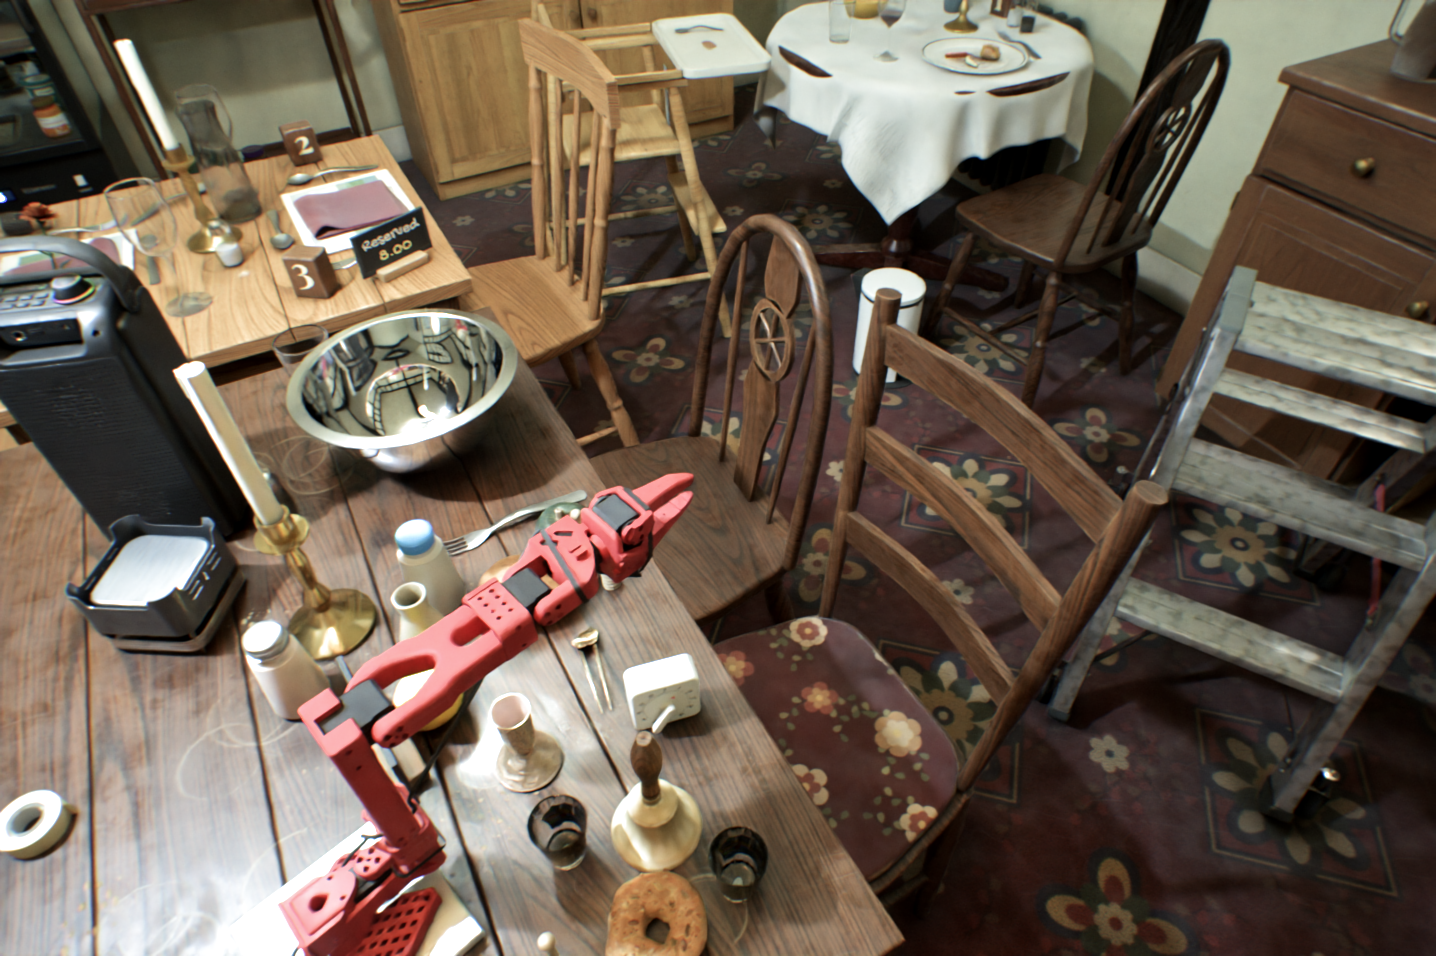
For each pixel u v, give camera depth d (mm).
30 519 1048
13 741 833
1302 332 1290
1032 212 2189
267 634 788
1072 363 2486
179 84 2965
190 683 879
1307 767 1421
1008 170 2924
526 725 754
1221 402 2088
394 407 1163
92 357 817
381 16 2987
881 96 2050
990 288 2757
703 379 1494
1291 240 1801
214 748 827
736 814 779
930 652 1782
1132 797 1553
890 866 1032
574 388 2406
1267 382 1565
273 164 1770
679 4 3205
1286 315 1323
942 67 2098
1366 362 1235
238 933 694
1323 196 1733
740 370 2470
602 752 824
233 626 931
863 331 2343
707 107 3532
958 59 2164
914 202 2179
